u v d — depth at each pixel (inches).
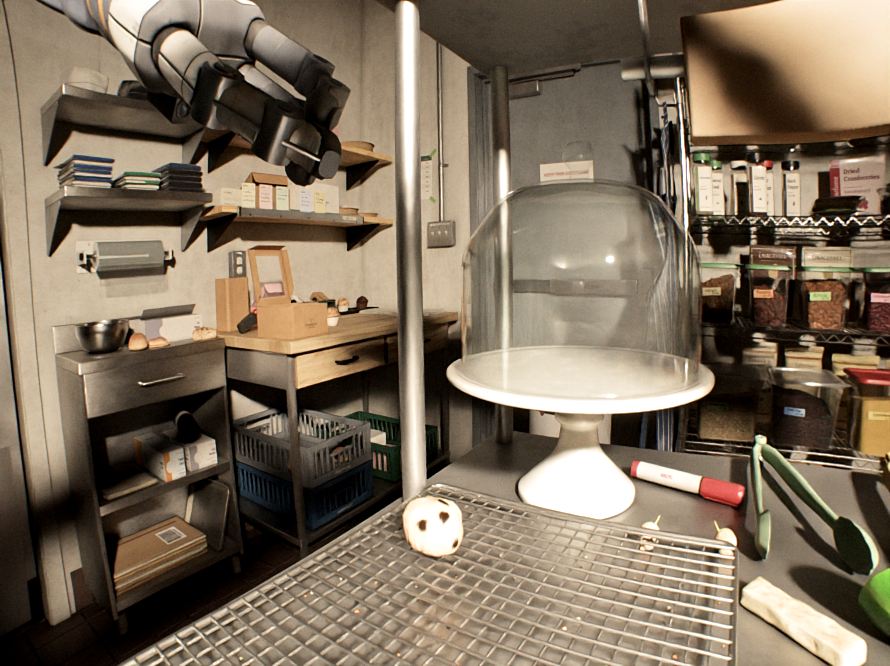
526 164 101.65
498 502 17.16
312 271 108.14
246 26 9.23
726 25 11.04
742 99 10.82
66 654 54.02
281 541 89.30
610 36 19.72
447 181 107.68
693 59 11.47
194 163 79.83
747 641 9.91
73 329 60.72
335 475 78.73
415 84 17.23
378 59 115.25
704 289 64.24
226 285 78.46
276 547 86.95
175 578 63.87
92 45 60.88
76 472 57.02
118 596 56.85
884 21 9.14
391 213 116.72
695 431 83.23
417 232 17.73
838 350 67.77
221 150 79.51
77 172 53.34
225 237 87.29
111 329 57.57
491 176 106.33
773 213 61.33
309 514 74.34
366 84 117.88
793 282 66.52
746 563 12.98
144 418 72.07
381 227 118.70
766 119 10.52
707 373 16.71
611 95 90.12
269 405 98.41
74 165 52.99
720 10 15.96
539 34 20.20
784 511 15.59
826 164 66.36
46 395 58.35
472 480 21.38
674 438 68.88
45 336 58.10
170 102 9.29
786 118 10.23
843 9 9.55
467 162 104.58
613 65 89.07
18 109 53.56
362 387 120.69
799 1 10.25
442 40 21.04
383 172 117.06
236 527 75.21
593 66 91.35
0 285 54.79
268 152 7.23
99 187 55.06
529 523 17.35
